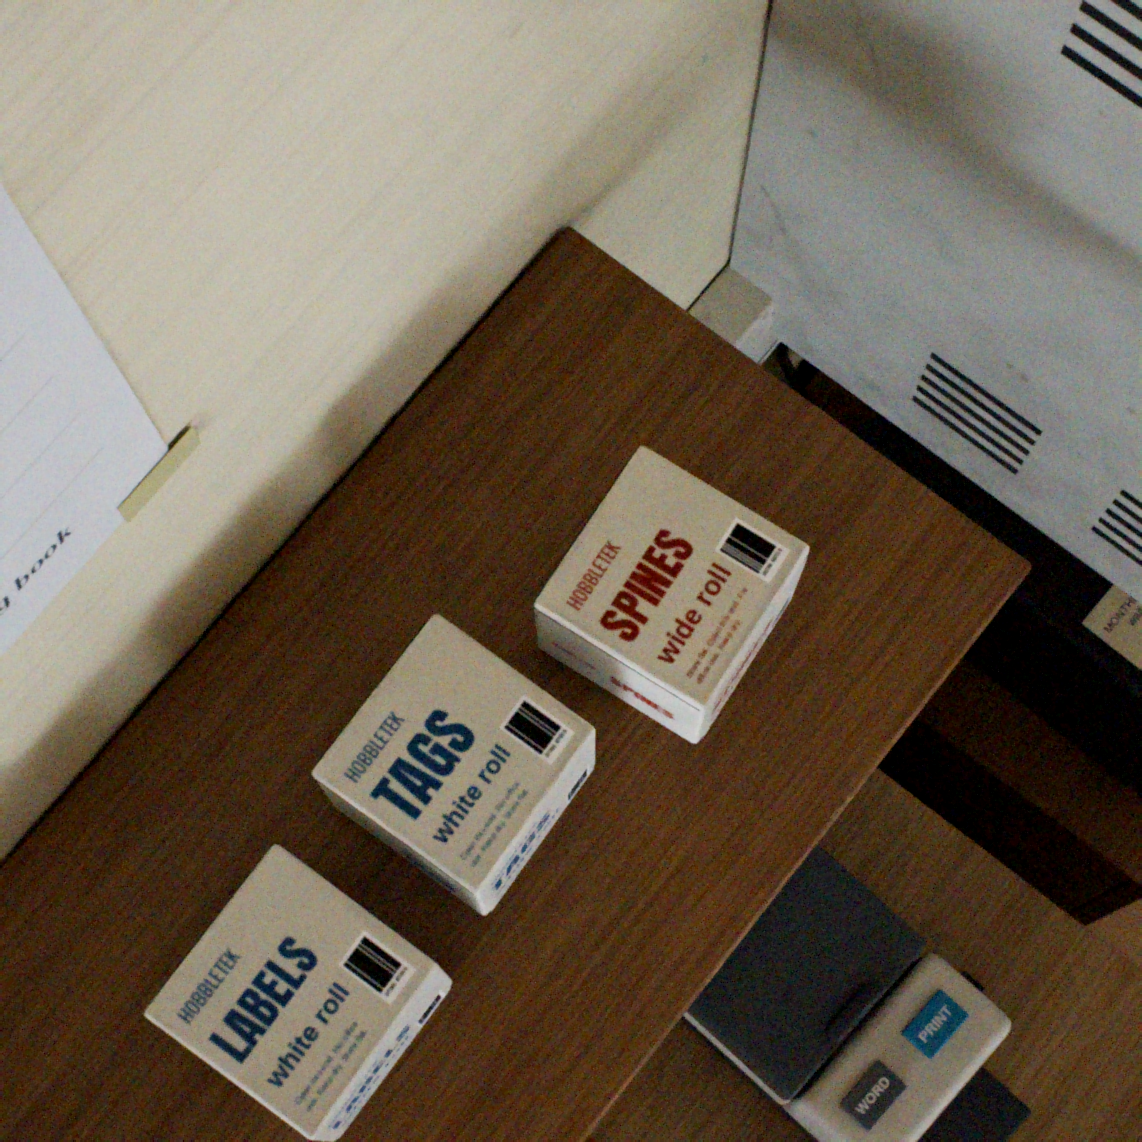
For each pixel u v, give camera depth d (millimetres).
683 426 869
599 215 933
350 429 838
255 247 648
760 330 1216
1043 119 862
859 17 893
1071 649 1405
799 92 982
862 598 850
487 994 808
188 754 832
